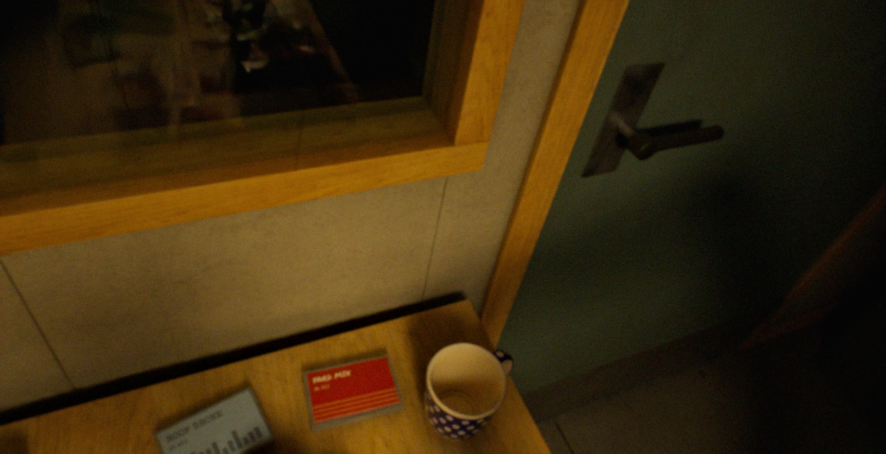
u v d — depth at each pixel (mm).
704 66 758
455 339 795
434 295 882
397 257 779
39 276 569
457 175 712
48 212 511
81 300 611
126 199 533
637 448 1520
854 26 833
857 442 1623
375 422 694
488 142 675
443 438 692
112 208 534
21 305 585
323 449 663
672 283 1227
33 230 517
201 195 564
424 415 709
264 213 629
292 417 685
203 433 641
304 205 645
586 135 759
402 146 644
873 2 811
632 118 769
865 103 1011
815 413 1673
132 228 558
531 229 840
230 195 578
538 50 624
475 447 689
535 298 1023
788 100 901
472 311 833
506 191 774
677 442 1548
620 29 651
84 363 679
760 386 1714
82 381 700
